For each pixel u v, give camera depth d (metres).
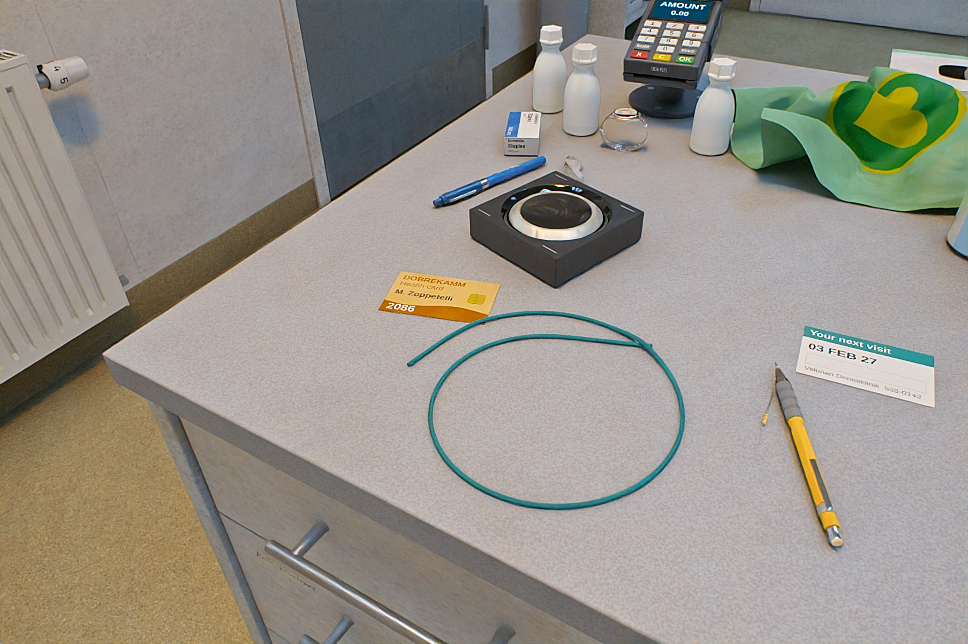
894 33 3.323
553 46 0.810
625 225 0.601
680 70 0.753
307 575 0.509
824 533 0.395
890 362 0.499
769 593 0.368
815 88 0.892
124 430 1.486
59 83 1.337
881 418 0.460
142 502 1.341
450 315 0.553
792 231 0.636
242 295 0.582
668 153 0.762
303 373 0.507
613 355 0.514
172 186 1.722
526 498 0.418
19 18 1.326
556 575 0.379
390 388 0.493
